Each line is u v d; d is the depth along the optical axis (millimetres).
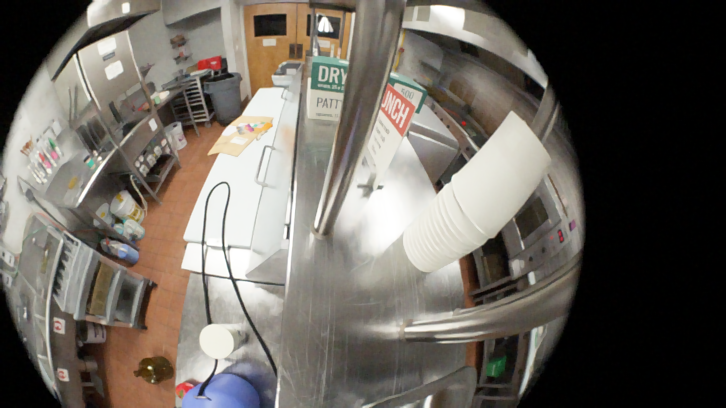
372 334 165
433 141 1055
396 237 229
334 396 128
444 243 151
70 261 590
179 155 2244
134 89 1413
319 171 291
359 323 173
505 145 60
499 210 82
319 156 312
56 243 531
